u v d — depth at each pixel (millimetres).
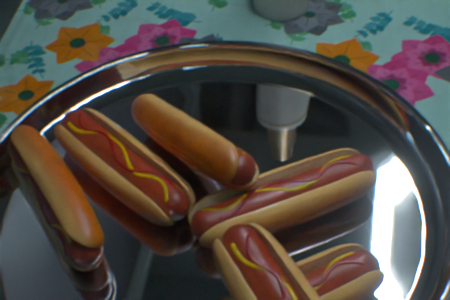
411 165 669
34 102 711
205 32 804
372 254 576
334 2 824
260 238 551
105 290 605
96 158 652
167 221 620
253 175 605
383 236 624
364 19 803
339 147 689
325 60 728
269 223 608
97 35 810
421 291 587
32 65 785
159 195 624
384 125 699
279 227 615
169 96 743
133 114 687
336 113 716
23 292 608
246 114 722
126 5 841
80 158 662
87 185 676
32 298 604
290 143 695
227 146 599
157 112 655
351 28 795
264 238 546
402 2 818
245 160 600
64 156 700
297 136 700
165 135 642
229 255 546
